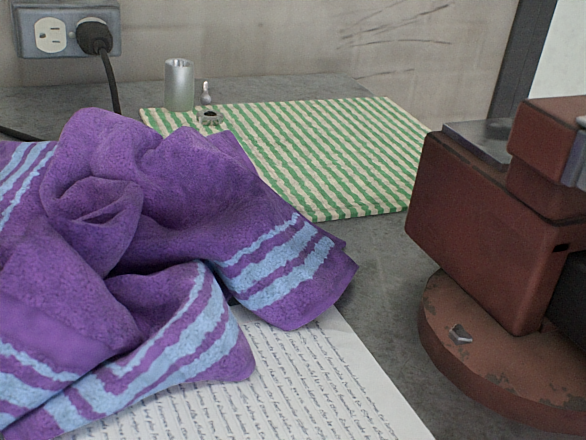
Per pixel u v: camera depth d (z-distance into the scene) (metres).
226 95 0.734
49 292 0.313
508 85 0.982
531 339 0.378
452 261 0.414
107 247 0.364
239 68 0.800
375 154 0.633
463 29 0.907
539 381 0.358
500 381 0.361
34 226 0.331
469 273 0.401
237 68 0.799
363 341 0.406
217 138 0.537
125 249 0.385
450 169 0.404
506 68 0.963
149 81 0.745
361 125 0.691
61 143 0.455
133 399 0.331
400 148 0.651
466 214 0.396
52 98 0.674
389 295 0.450
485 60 0.952
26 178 0.472
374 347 0.403
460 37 0.912
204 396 0.354
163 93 0.719
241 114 0.681
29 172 0.476
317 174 0.584
